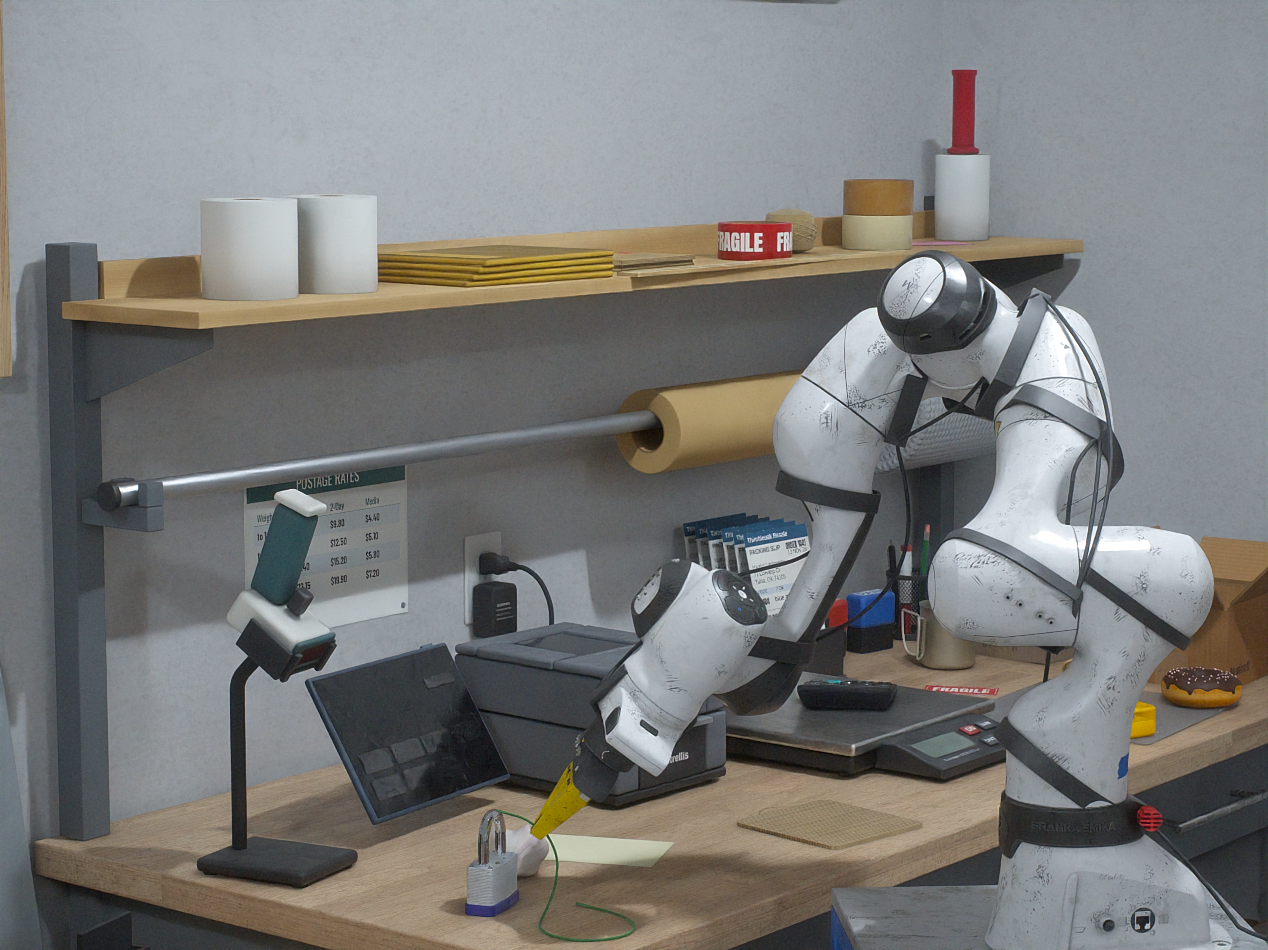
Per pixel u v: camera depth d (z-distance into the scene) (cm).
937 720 363.5
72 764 321.7
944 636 414.9
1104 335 442.0
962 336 280.6
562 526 391.6
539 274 344.1
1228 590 421.9
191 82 333.1
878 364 290.8
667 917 293.3
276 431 348.4
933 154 454.7
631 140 396.2
